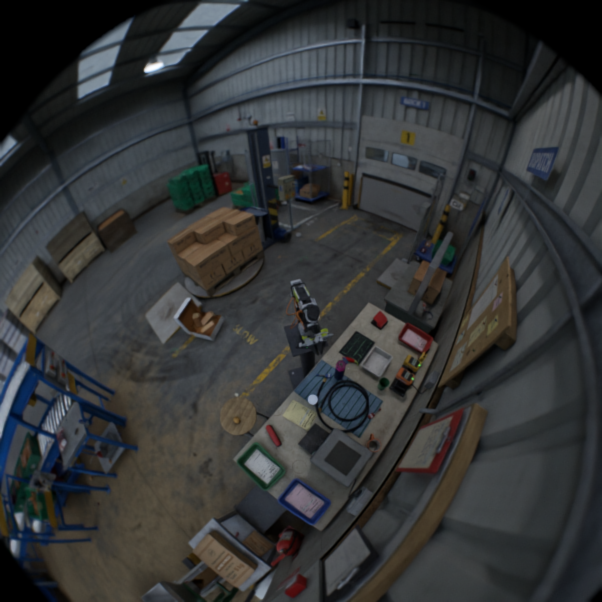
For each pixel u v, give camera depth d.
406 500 0.605
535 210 0.580
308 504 1.002
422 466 0.544
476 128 1.785
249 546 1.253
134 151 3.839
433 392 1.066
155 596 0.379
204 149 5.931
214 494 1.671
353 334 1.622
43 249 2.627
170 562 1.103
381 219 4.463
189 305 2.645
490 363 0.662
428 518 0.365
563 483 0.122
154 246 4.205
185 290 3.084
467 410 0.534
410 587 0.223
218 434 2.024
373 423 1.272
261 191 2.993
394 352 1.543
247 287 3.170
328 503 0.990
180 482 1.690
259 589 1.002
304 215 4.487
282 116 3.644
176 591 0.456
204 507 1.578
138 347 2.587
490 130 1.631
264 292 3.103
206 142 5.548
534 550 0.090
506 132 1.446
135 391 2.213
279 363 2.489
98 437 1.253
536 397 0.311
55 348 2.530
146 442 1.876
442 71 1.126
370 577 0.295
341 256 3.576
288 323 2.795
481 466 0.374
